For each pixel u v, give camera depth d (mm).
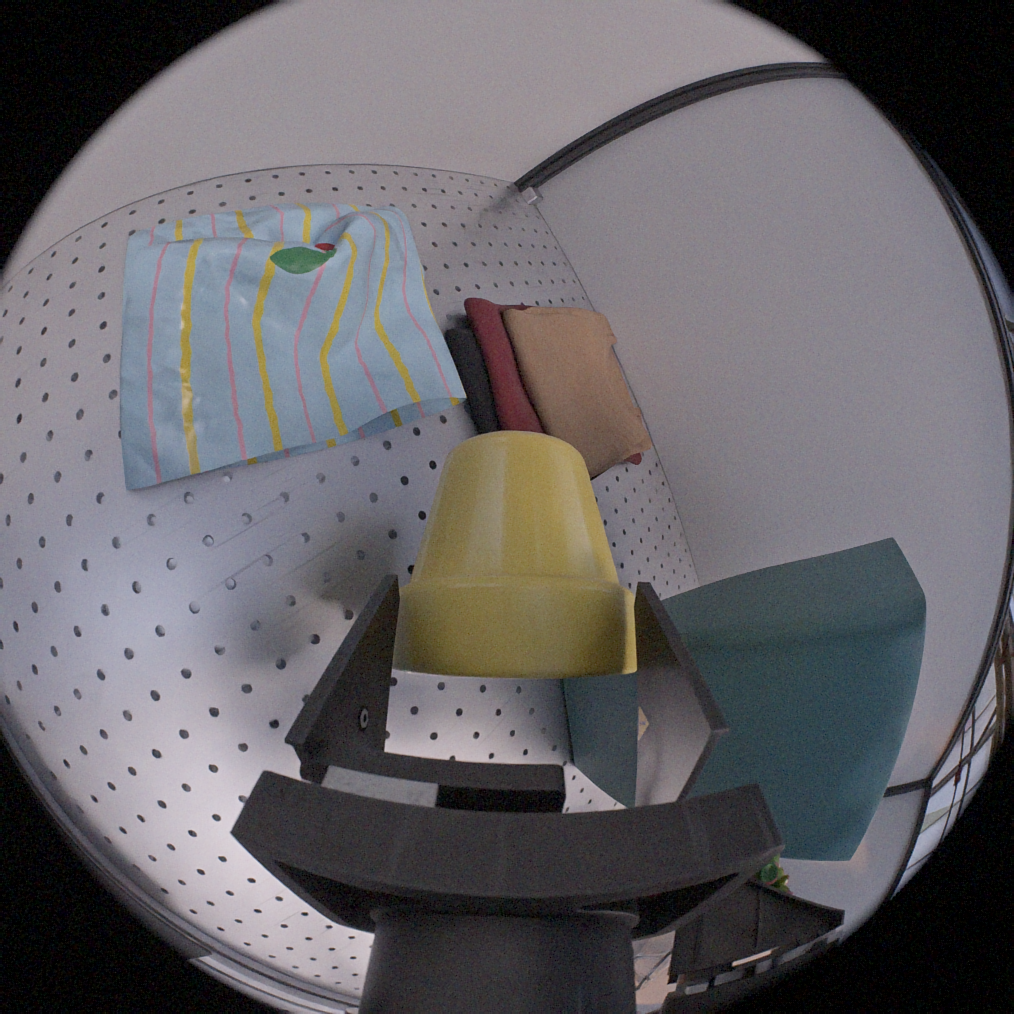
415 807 57
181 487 169
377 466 253
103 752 98
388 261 233
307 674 200
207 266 140
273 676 187
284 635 196
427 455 279
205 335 152
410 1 69
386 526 251
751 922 64
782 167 231
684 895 56
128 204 120
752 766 178
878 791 102
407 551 258
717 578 529
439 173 332
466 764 72
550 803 67
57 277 88
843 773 128
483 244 356
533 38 142
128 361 127
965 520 232
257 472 200
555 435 318
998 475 168
